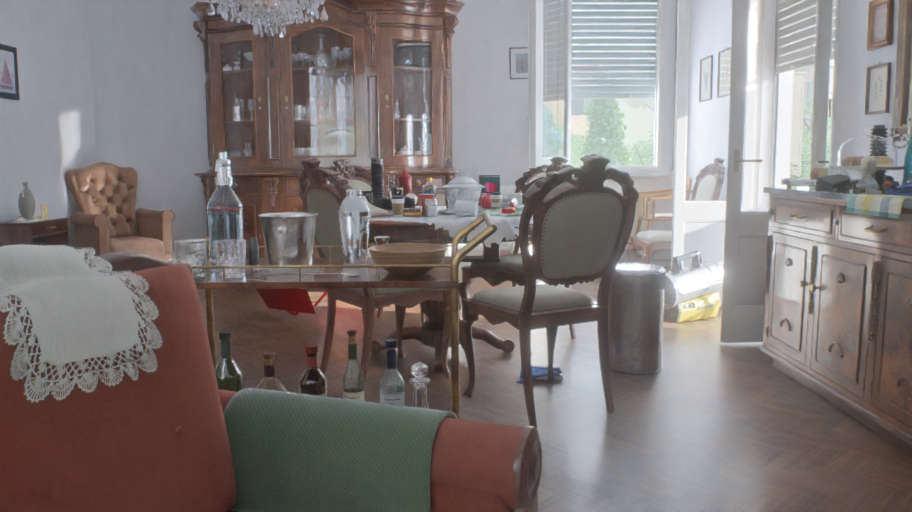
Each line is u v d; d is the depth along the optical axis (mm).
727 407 3149
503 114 6659
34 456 940
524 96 6636
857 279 2861
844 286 2961
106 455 1046
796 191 3330
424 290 3510
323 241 3502
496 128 6676
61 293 1040
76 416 1008
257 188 6258
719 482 2412
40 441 951
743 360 3886
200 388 1253
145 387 1133
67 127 6203
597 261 2973
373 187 4101
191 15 6555
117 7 6548
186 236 6824
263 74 6167
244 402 1374
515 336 4479
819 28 3974
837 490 2331
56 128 6026
